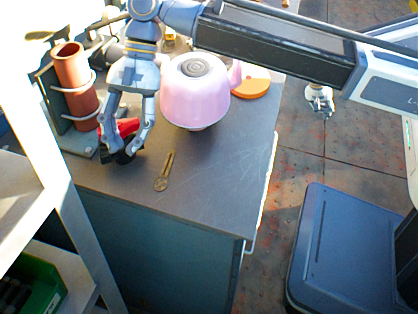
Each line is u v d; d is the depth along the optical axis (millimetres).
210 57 789
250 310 1207
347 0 3584
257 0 1490
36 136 358
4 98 306
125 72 504
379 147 1900
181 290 941
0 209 371
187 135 824
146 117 526
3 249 337
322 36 544
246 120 883
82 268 597
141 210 705
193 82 707
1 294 541
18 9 732
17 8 729
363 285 1094
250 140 828
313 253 1164
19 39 752
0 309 510
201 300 945
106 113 518
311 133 1946
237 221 655
